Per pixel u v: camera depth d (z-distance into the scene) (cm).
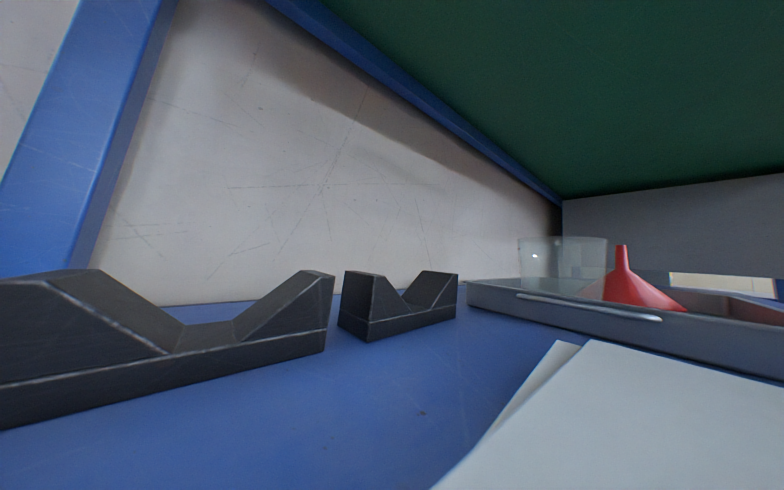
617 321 20.4
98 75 18.0
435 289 24.2
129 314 10.3
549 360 11.1
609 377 9.2
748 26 31.9
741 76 40.0
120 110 18.7
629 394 8.1
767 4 29.2
